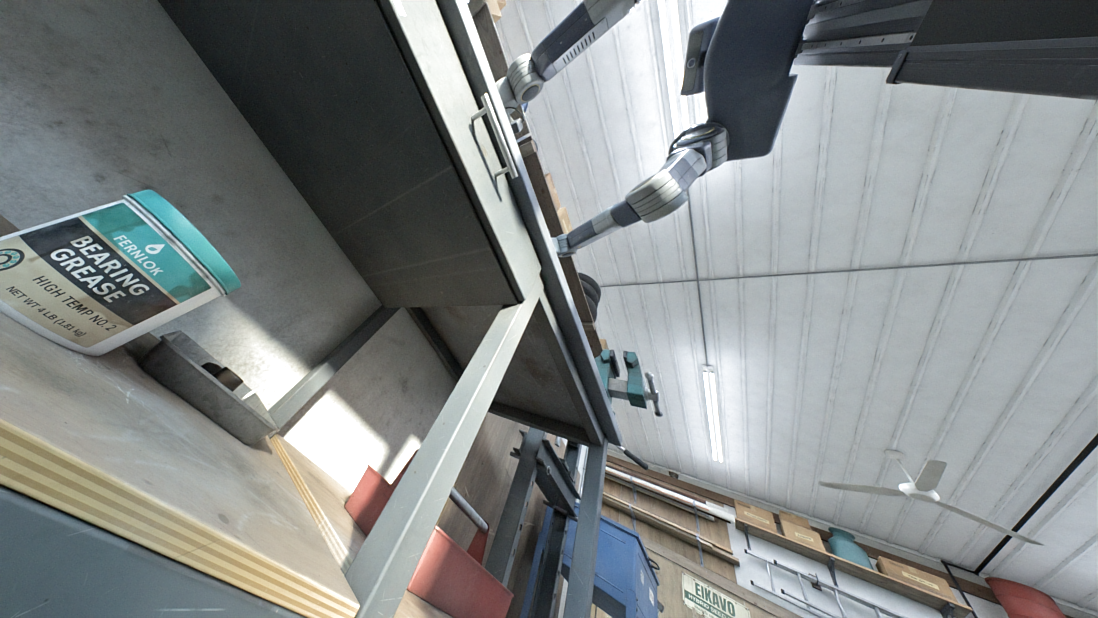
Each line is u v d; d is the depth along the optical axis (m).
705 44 0.706
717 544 4.156
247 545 0.189
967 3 0.265
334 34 0.399
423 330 1.090
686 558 4.236
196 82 0.676
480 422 0.395
